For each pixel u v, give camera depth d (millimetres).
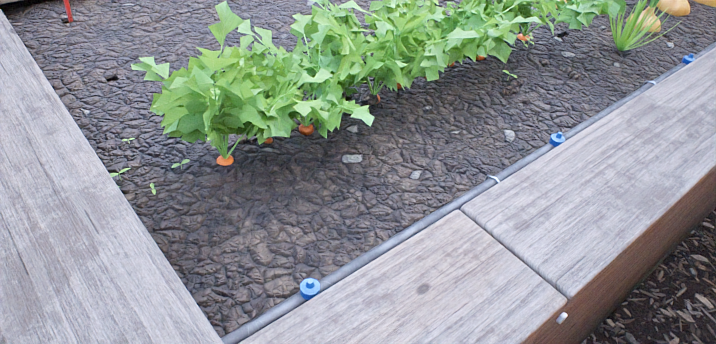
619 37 842
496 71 797
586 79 793
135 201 537
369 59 614
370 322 413
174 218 524
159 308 380
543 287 452
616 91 780
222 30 524
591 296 606
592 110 729
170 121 512
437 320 419
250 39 558
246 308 452
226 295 460
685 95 716
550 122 706
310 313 415
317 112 559
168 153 595
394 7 703
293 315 412
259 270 483
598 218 521
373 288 438
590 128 638
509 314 429
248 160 592
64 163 485
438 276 452
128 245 421
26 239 416
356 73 618
